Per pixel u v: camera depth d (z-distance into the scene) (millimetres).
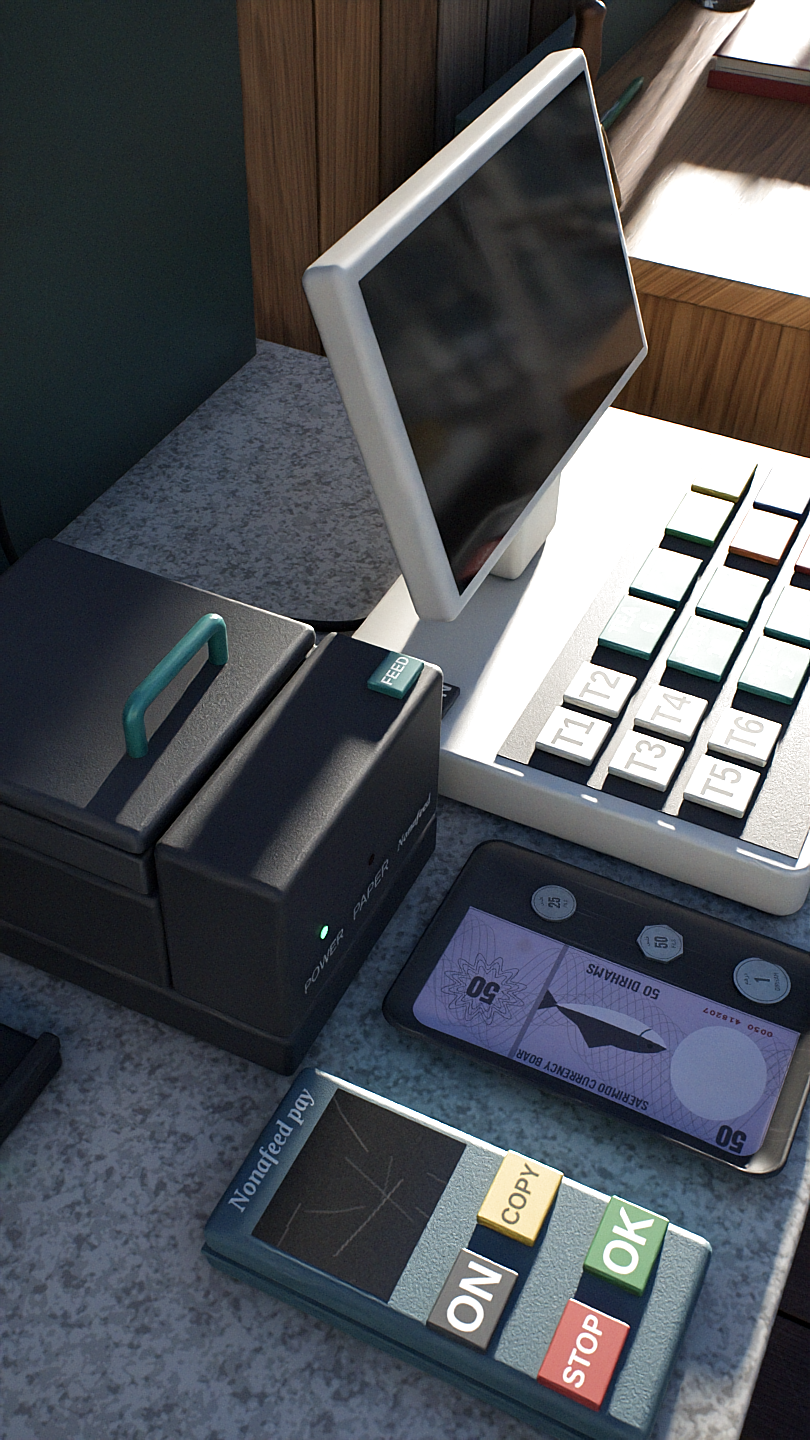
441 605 675
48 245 780
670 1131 588
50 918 606
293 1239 529
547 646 755
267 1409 515
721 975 646
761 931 669
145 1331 534
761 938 651
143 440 924
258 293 1053
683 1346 534
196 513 888
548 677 737
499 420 704
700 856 665
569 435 769
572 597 784
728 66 1284
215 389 986
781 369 1081
